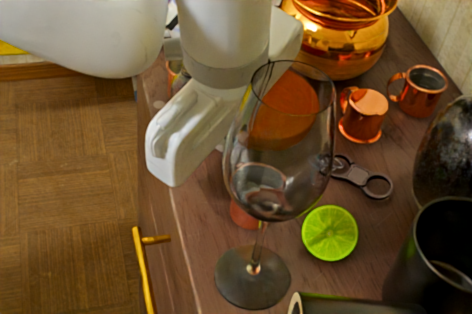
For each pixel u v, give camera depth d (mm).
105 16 396
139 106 924
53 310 1418
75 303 1435
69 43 408
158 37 428
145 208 1006
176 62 735
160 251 875
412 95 743
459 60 808
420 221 542
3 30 402
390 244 623
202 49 491
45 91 1918
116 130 1833
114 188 1681
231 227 618
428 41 871
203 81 529
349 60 733
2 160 1710
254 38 486
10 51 1354
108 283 1480
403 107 762
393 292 550
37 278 1470
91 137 1803
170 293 820
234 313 553
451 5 812
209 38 476
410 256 515
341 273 593
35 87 1926
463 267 596
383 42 751
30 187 1655
